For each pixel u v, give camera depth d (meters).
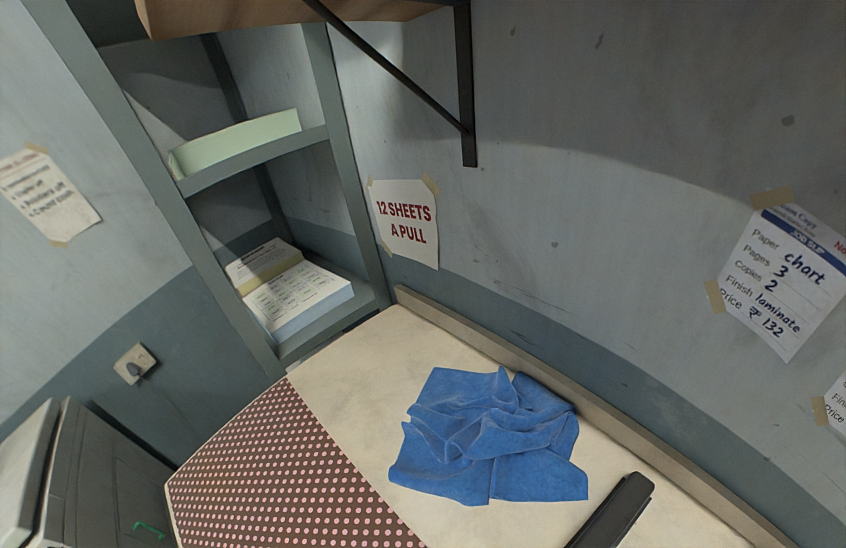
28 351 0.328
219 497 0.380
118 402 0.638
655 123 0.153
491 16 0.128
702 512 0.393
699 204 0.184
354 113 0.294
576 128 0.191
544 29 0.125
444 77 0.199
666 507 0.396
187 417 0.925
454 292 0.491
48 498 0.286
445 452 0.395
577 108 0.175
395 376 0.501
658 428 0.395
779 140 0.111
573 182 0.237
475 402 0.445
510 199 0.294
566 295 0.350
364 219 0.476
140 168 0.158
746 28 0.071
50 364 0.391
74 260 0.339
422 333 0.557
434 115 0.247
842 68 0.059
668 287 0.258
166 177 0.188
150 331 0.639
